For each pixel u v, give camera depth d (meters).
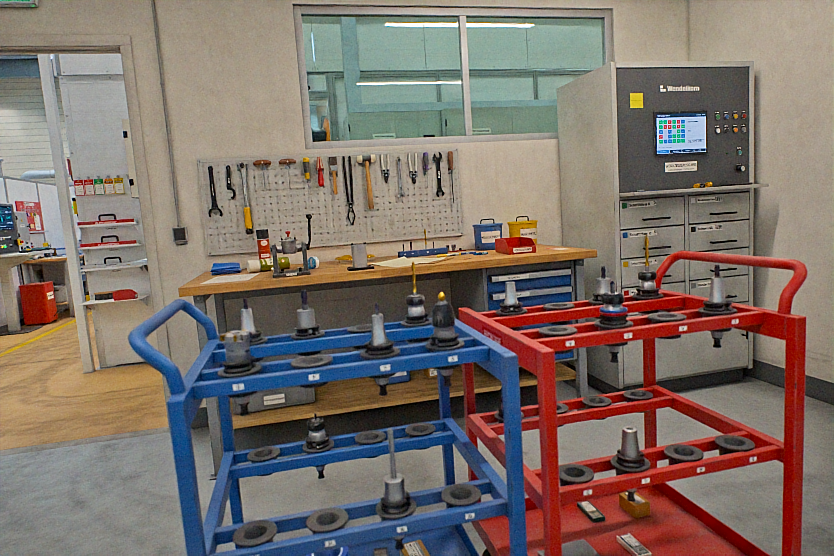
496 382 2.907
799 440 1.256
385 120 4.554
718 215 3.078
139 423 3.283
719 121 3.022
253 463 1.405
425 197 3.285
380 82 4.958
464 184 3.350
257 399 2.698
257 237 2.990
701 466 1.242
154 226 2.979
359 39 4.880
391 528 1.087
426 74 5.027
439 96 5.086
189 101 2.954
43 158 12.292
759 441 1.352
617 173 2.909
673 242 3.030
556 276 2.803
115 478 2.569
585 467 1.251
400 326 1.479
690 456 1.267
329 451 1.446
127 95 2.874
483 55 5.149
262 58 3.015
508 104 4.948
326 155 3.129
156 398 3.747
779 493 2.056
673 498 1.738
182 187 2.991
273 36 3.016
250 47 2.995
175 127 2.952
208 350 1.297
